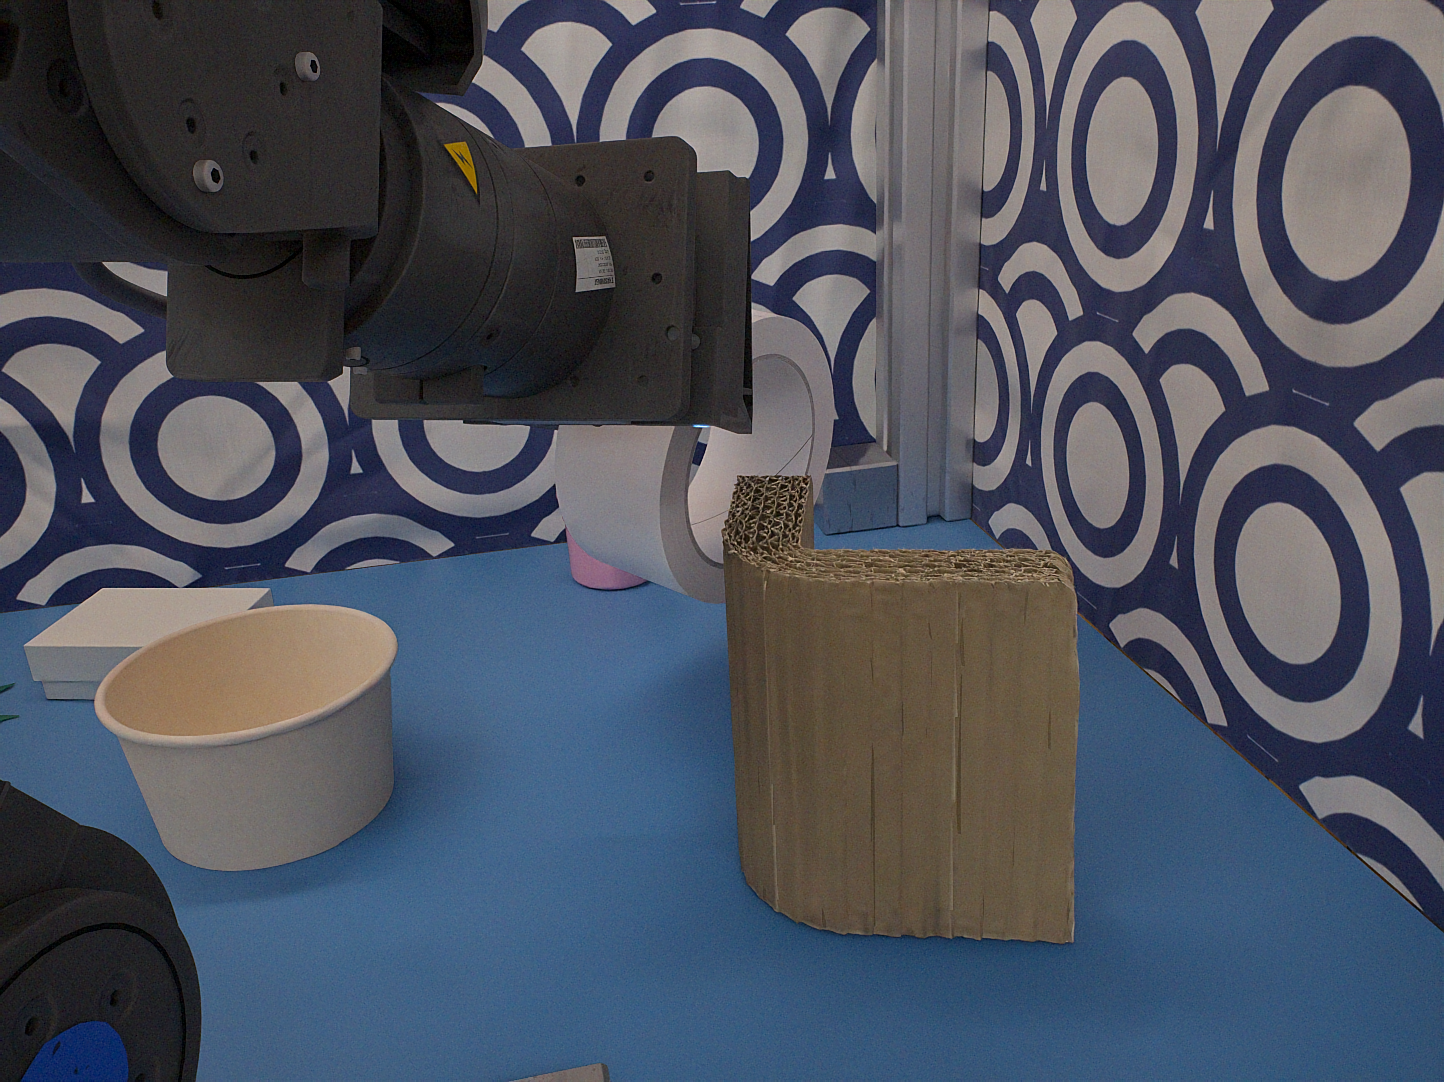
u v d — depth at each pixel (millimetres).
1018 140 543
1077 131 492
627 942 360
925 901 346
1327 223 359
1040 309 542
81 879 159
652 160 323
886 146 593
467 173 259
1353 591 367
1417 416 334
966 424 627
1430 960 339
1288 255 377
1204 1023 322
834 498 629
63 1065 146
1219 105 402
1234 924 355
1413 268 330
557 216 299
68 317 561
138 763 391
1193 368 433
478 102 562
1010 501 598
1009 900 344
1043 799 330
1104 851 388
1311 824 396
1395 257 335
